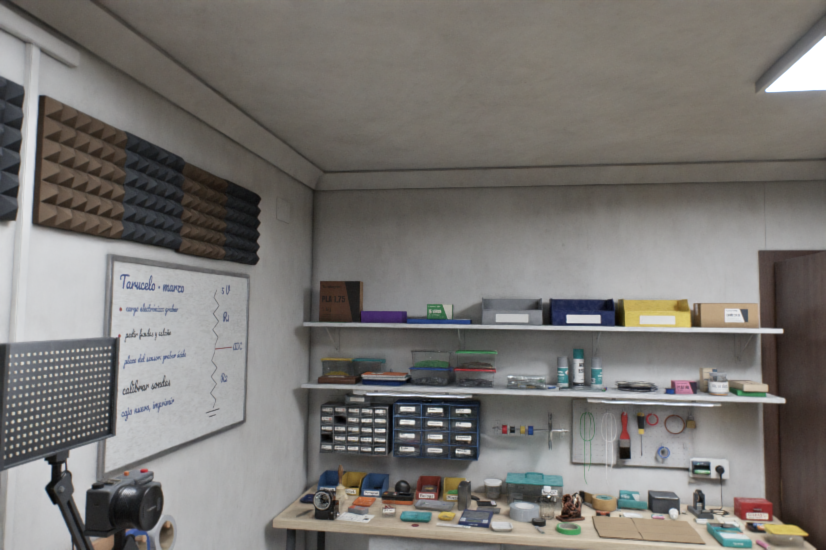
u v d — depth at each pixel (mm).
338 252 3388
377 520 2726
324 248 3402
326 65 1912
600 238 3172
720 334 3048
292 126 2543
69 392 1120
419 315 3292
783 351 2891
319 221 3418
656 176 3126
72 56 1534
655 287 3112
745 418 3003
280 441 2947
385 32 1682
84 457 1609
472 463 3192
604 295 3149
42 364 1056
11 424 991
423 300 3294
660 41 1718
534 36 1696
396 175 3309
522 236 3236
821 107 2240
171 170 1958
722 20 1592
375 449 3129
